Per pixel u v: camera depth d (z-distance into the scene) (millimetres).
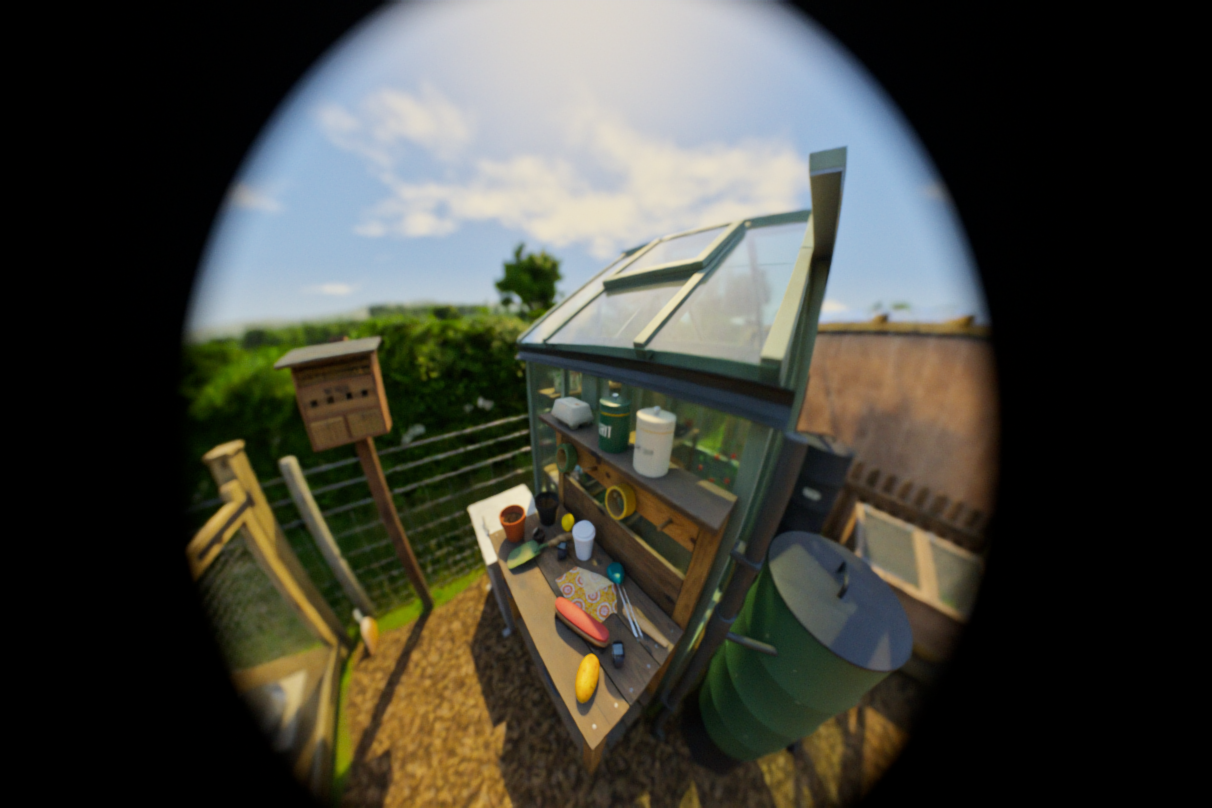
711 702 646
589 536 789
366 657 955
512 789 626
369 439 930
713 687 655
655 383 567
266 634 795
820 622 350
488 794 596
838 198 258
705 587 583
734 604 432
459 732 781
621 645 521
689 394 490
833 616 349
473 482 2219
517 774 677
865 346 1261
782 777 561
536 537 929
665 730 832
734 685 538
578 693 436
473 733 789
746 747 489
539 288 24092
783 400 342
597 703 442
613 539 817
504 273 21144
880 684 702
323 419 687
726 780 615
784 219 776
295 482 770
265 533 602
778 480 334
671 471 559
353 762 538
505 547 872
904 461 1124
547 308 25849
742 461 454
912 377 1017
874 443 1304
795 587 435
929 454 969
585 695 431
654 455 515
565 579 756
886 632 281
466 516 2017
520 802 590
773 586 472
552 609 660
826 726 662
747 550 400
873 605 336
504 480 2543
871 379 1263
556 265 24627
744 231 851
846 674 280
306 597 750
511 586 722
